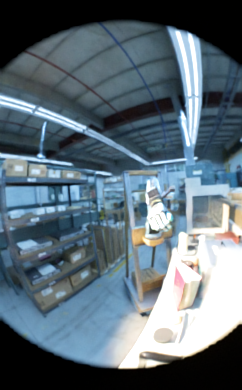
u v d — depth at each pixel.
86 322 0.851
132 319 0.921
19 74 0.881
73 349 0.425
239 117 1.707
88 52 0.976
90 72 1.454
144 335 0.266
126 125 3.759
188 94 1.310
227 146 4.615
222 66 0.856
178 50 0.558
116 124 3.015
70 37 0.582
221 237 0.835
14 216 0.908
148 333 0.274
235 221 1.063
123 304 1.193
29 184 1.399
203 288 0.397
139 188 7.209
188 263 0.614
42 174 1.186
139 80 1.770
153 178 0.835
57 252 2.417
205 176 1.493
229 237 0.784
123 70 1.491
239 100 1.409
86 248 2.187
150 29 0.545
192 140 3.185
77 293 1.336
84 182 1.734
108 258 2.259
